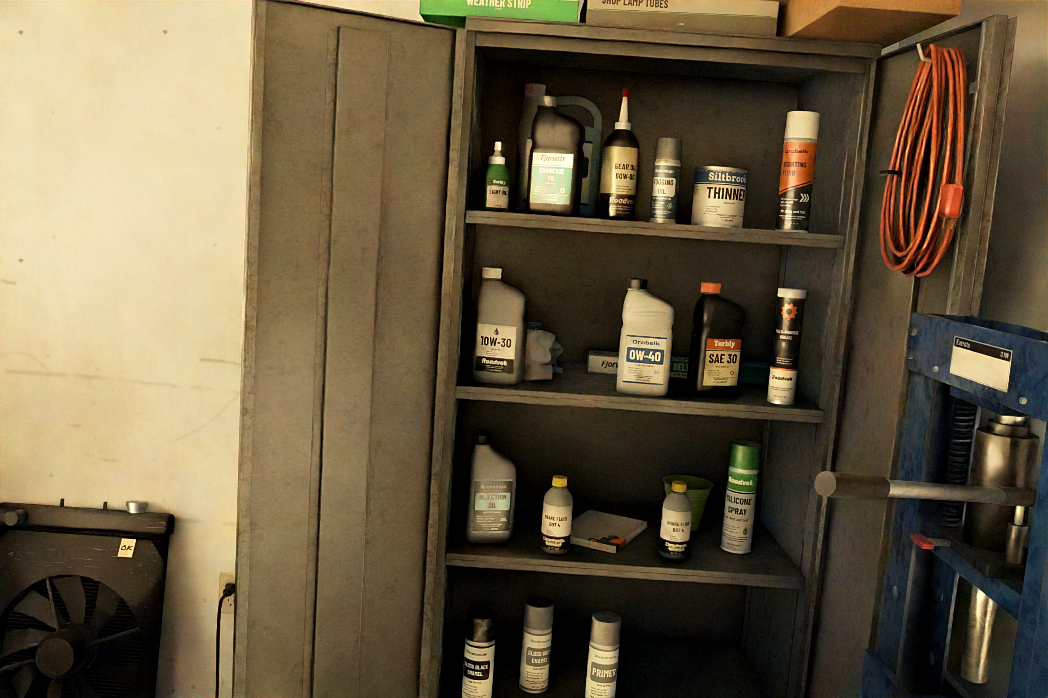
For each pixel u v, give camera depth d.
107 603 2.324
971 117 1.413
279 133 1.618
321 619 1.771
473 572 2.381
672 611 2.388
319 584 1.759
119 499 2.399
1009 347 1.103
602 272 2.278
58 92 2.268
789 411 1.875
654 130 2.233
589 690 2.029
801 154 1.859
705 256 2.270
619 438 2.331
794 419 1.877
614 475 2.344
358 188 1.682
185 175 2.290
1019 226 1.634
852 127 1.827
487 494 1.977
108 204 2.302
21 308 2.338
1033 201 1.593
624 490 2.348
